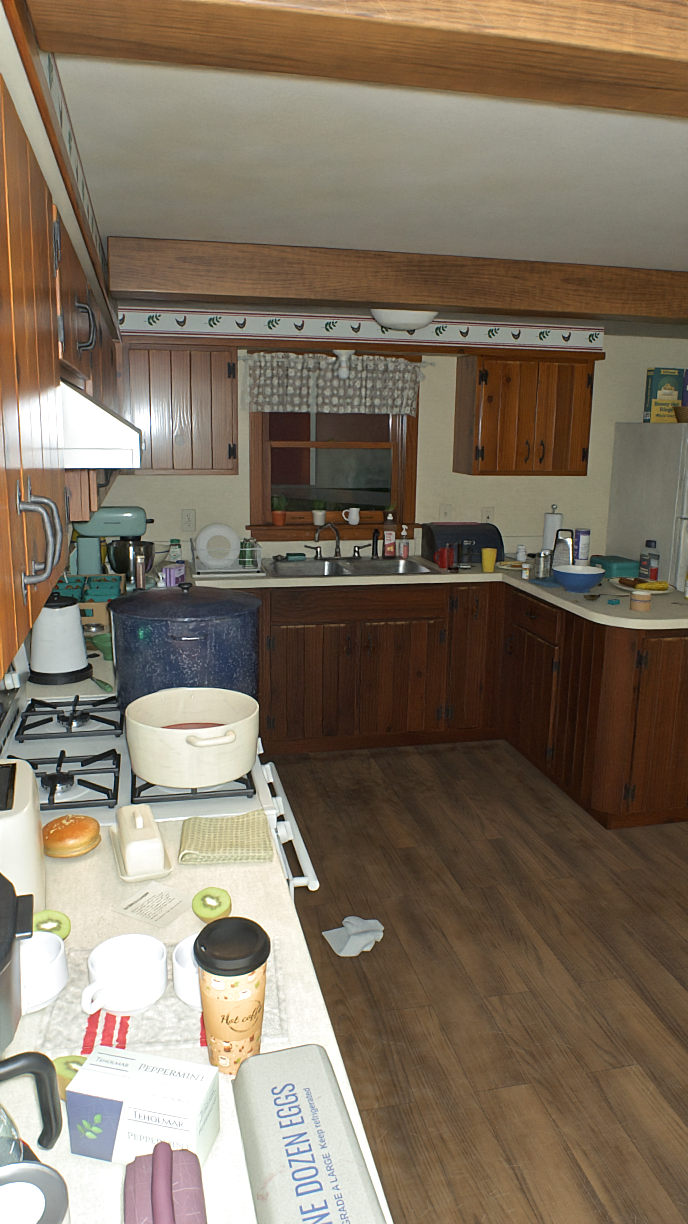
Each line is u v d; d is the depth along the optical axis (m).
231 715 1.804
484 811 3.667
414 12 0.778
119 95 1.351
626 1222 1.741
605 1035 2.302
